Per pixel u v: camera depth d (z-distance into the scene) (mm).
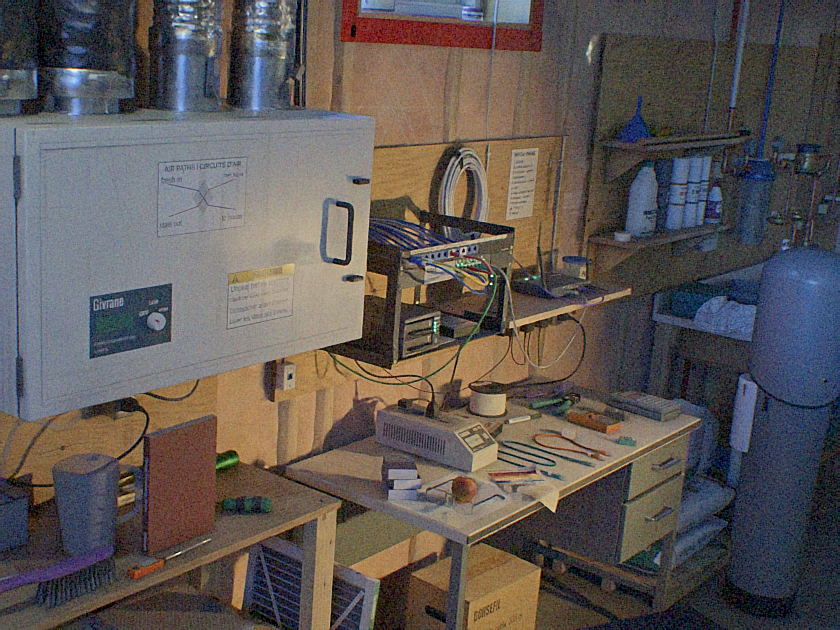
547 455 3187
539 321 3754
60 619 2025
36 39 1854
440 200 3254
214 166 1984
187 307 2005
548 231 3796
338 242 2276
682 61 4274
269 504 2467
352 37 2903
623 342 4433
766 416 3865
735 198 4916
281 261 2162
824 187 5756
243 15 2276
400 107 3111
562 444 3280
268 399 2974
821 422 3822
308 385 3028
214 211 2006
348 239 2241
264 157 2072
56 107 1983
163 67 2148
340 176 2239
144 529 2244
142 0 2396
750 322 4279
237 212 2049
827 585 4269
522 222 3662
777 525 3913
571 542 3463
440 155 3258
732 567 4067
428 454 3105
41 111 1964
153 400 2628
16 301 1772
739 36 4418
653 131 4041
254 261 2108
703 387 5160
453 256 2844
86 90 1949
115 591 2113
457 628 2758
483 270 2894
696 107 4445
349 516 3190
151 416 2633
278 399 2949
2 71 1809
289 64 2323
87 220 1806
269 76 2296
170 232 1940
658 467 3383
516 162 3561
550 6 3575
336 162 2222
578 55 3767
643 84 4082
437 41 3167
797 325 3727
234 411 2873
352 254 2316
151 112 2081
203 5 2124
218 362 2089
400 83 3096
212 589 2857
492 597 3333
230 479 2653
